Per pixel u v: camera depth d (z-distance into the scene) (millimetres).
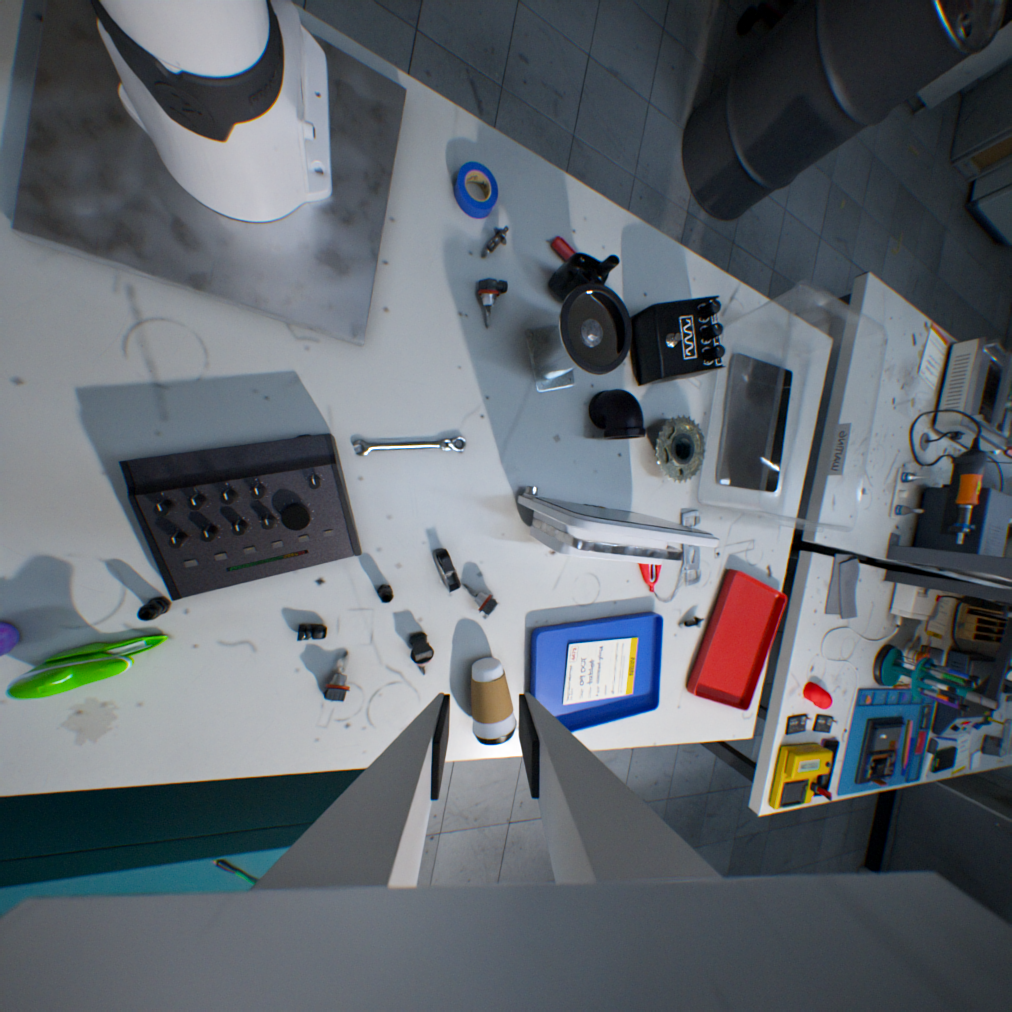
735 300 707
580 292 450
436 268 501
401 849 56
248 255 412
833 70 1159
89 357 383
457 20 1228
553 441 589
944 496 1013
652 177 1558
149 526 379
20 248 358
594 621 634
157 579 418
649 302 635
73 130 354
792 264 1915
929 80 1139
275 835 491
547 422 582
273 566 437
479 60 1264
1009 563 829
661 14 1509
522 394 563
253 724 466
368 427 487
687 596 725
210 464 393
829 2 1112
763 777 910
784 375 759
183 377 412
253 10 264
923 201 2300
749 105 1350
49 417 375
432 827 1435
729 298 701
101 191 364
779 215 1851
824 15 1124
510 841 1572
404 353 495
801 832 2382
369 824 59
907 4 1004
